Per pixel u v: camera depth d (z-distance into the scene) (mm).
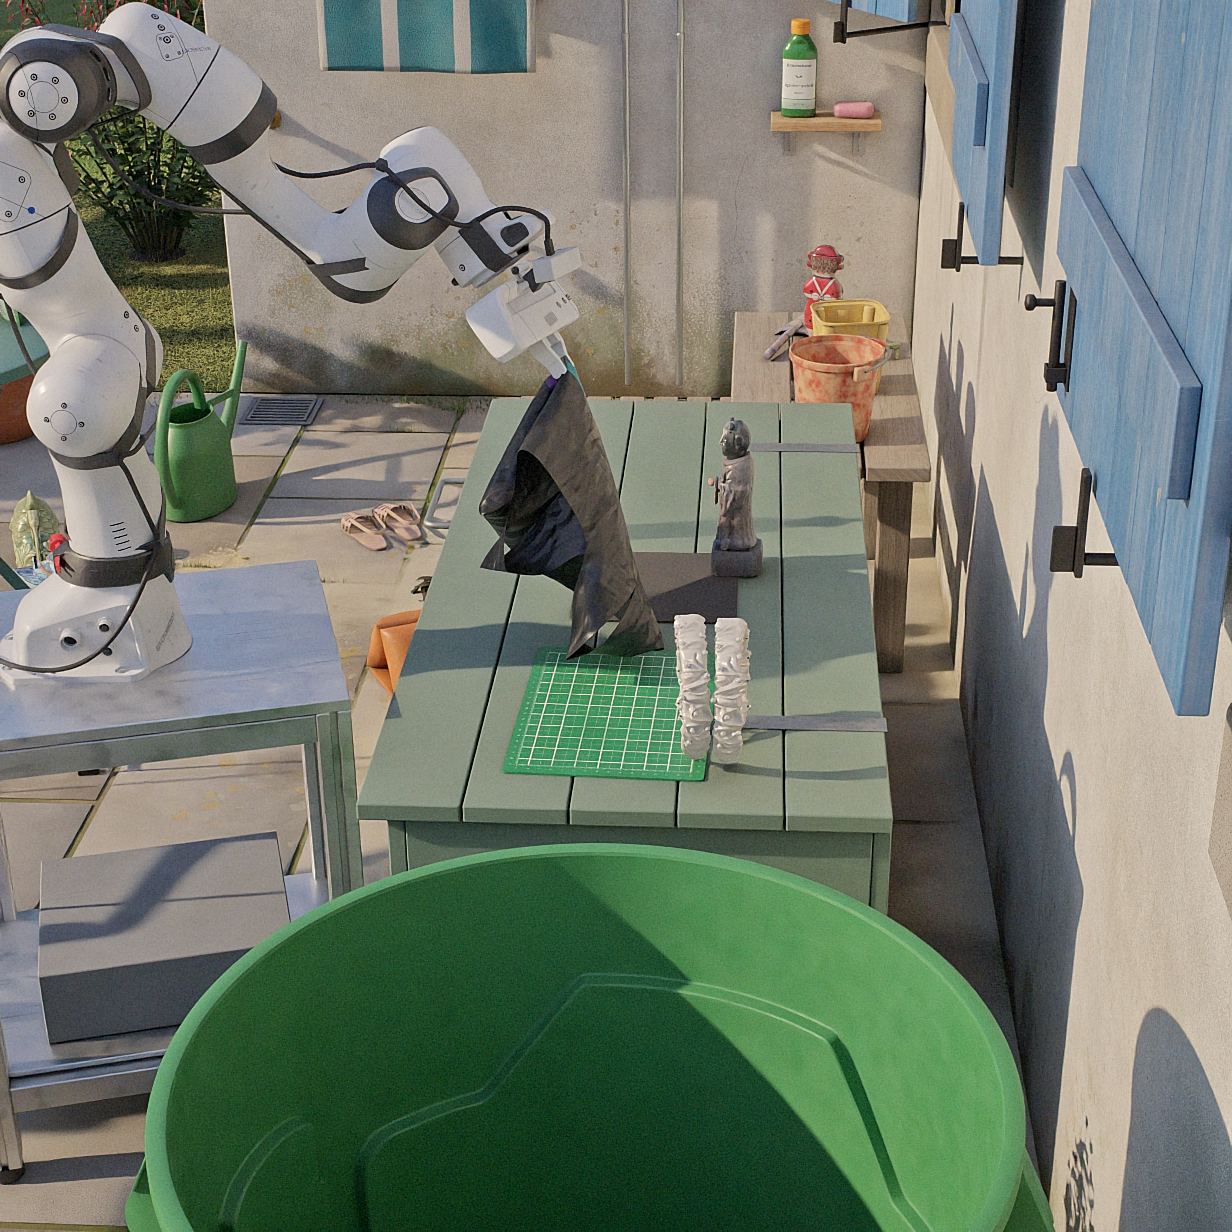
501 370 4994
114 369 2285
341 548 4238
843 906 1704
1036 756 2657
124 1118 2674
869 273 4828
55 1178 2576
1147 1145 1890
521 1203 1906
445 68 4576
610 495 2449
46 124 2152
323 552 4222
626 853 1778
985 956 2963
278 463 4650
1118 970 2050
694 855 1771
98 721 2341
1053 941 2482
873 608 3692
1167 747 1831
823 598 2667
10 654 2470
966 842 3229
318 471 4606
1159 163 1502
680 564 2756
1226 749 1452
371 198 2310
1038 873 2619
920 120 4667
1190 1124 1711
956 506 3757
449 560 2784
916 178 4724
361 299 2419
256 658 2474
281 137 4782
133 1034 2584
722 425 3215
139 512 2387
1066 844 2395
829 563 2761
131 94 2217
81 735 2329
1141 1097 1922
